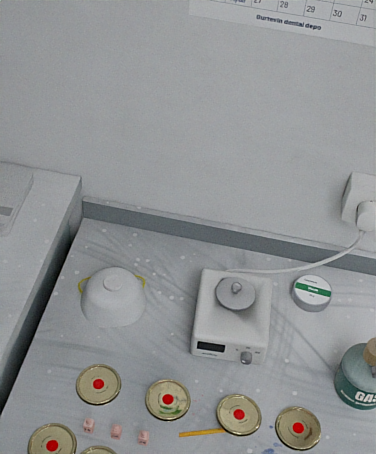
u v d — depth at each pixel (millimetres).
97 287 1254
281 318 1306
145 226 1416
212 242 1411
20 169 1334
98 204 1396
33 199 1324
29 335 1335
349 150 1195
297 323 1301
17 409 1152
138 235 1414
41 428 1126
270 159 1245
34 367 1204
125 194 1386
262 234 1372
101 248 1386
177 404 1172
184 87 1169
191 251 1397
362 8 1002
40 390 1177
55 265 1422
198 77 1148
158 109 1214
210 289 1249
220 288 1241
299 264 1393
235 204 1345
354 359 1158
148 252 1387
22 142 1338
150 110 1219
